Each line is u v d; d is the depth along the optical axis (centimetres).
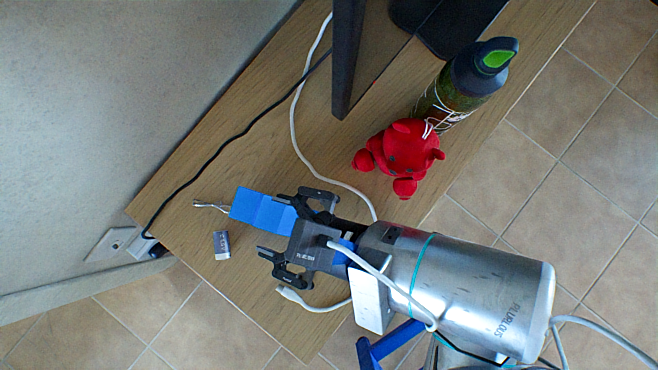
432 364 41.1
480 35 61.5
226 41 54.0
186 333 109.2
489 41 33.6
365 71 42.6
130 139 50.7
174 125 58.0
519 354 30.0
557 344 35.4
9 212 41.0
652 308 109.3
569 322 109.0
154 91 47.9
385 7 30.4
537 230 111.4
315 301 59.0
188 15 43.4
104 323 109.5
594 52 116.0
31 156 38.2
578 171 112.9
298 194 49.5
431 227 111.6
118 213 62.3
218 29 50.3
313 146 61.1
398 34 44.0
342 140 61.2
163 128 55.9
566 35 62.6
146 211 60.3
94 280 69.9
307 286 45.1
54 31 31.1
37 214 45.2
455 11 61.8
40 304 58.8
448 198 112.3
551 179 112.7
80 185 48.4
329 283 59.3
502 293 30.2
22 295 53.0
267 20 59.9
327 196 46.2
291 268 59.5
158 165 62.6
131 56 40.3
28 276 52.7
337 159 60.9
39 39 30.5
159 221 60.2
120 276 79.9
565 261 110.6
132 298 110.1
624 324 108.9
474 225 111.6
